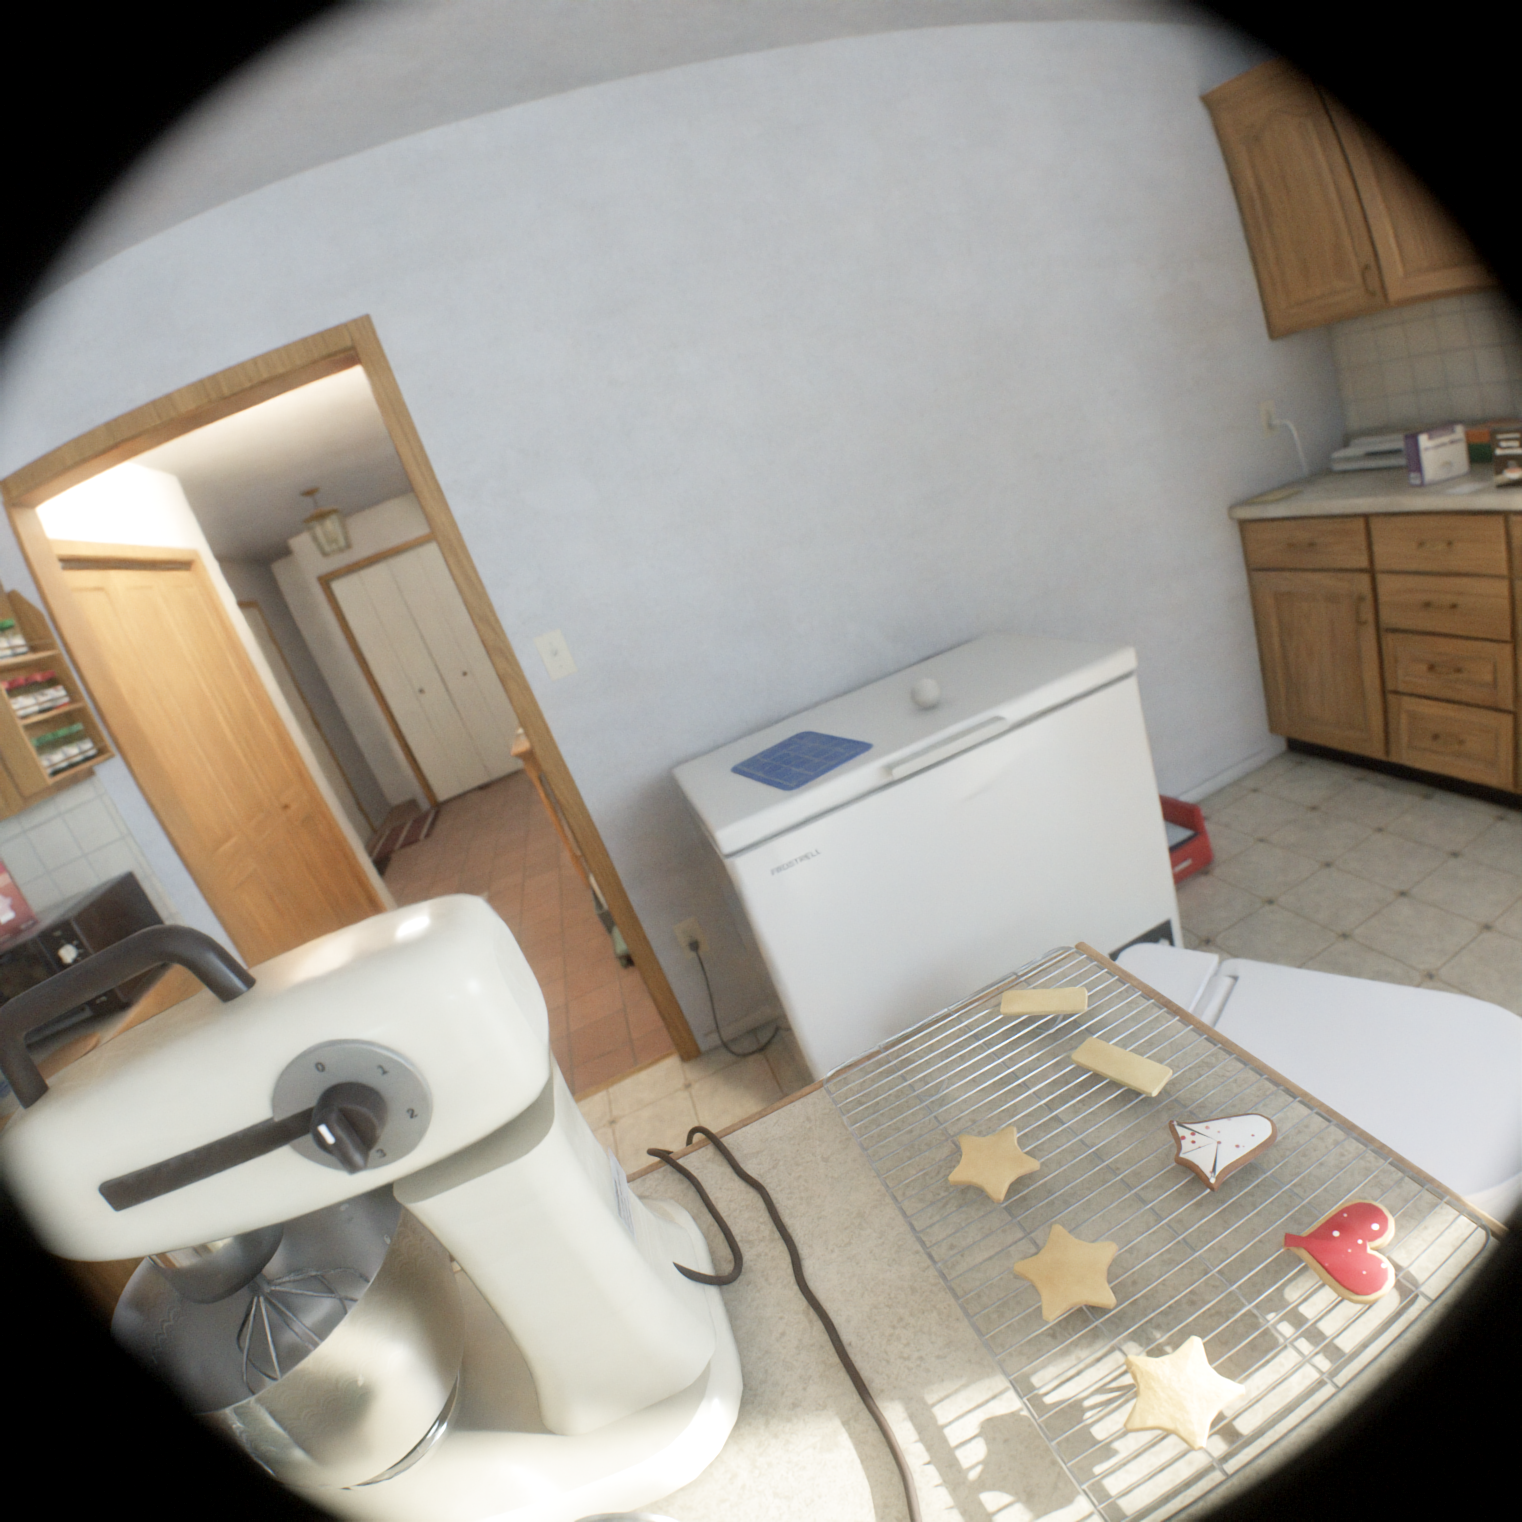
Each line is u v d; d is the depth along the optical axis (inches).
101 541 88.02
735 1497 14.26
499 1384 17.10
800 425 74.05
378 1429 13.43
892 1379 15.81
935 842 60.93
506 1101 13.83
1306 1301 13.90
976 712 60.13
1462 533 64.68
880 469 77.28
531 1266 14.89
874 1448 14.47
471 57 51.16
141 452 61.64
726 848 55.81
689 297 68.50
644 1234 17.59
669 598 74.26
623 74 61.51
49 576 59.80
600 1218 15.58
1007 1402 14.49
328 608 229.55
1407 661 76.19
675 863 80.56
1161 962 50.18
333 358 61.67
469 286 63.17
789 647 78.78
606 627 73.20
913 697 64.42
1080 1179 18.23
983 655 74.22
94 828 63.49
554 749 73.92
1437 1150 30.82
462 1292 20.21
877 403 75.66
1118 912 68.15
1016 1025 25.01
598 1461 14.64
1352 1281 13.04
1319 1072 37.74
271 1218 12.90
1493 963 57.27
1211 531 90.58
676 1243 19.10
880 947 61.69
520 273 64.07
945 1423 14.51
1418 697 76.40
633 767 76.99
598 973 111.56
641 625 74.08
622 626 73.60
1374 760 88.86
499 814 214.23
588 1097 85.65
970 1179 19.14
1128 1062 20.73
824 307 72.07
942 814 60.53
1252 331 86.22
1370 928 67.25
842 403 74.69
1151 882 68.51
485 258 62.97
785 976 59.80
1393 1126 33.07
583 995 107.16
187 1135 12.01
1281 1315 13.88
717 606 75.75
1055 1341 15.36
